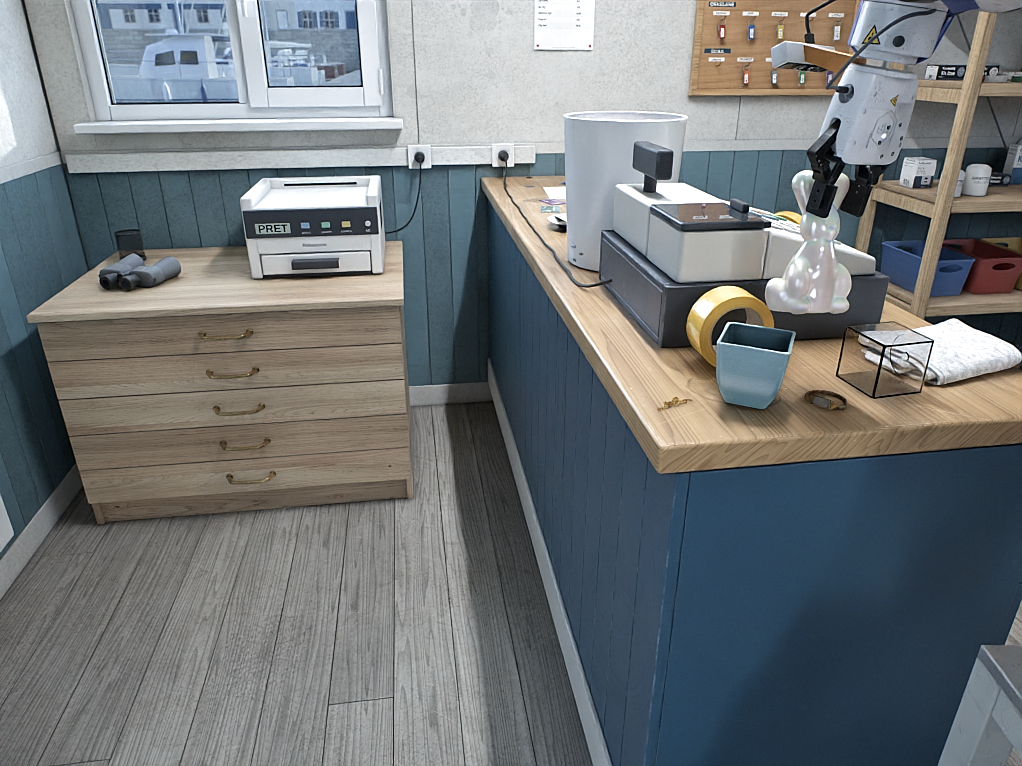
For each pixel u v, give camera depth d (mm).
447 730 1545
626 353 1088
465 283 2790
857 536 936
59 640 1775
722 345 883
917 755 1154
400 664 1713
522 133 2596
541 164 2648
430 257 2726
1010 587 1023
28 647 1754
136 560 2060
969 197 2526
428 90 2488
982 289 2727
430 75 2470
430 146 2561
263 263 2173
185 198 2507
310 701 1613
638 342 1130
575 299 1327
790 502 895
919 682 1079
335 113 2510
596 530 1269
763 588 948
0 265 2003
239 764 1467
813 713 1070
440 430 2779
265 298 2032
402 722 1563
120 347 1981
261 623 1834
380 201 2341
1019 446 916
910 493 920
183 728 1546
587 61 2529
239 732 1537
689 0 2497
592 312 1260
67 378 1994
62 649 1748
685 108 2647
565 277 1457
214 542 2139
